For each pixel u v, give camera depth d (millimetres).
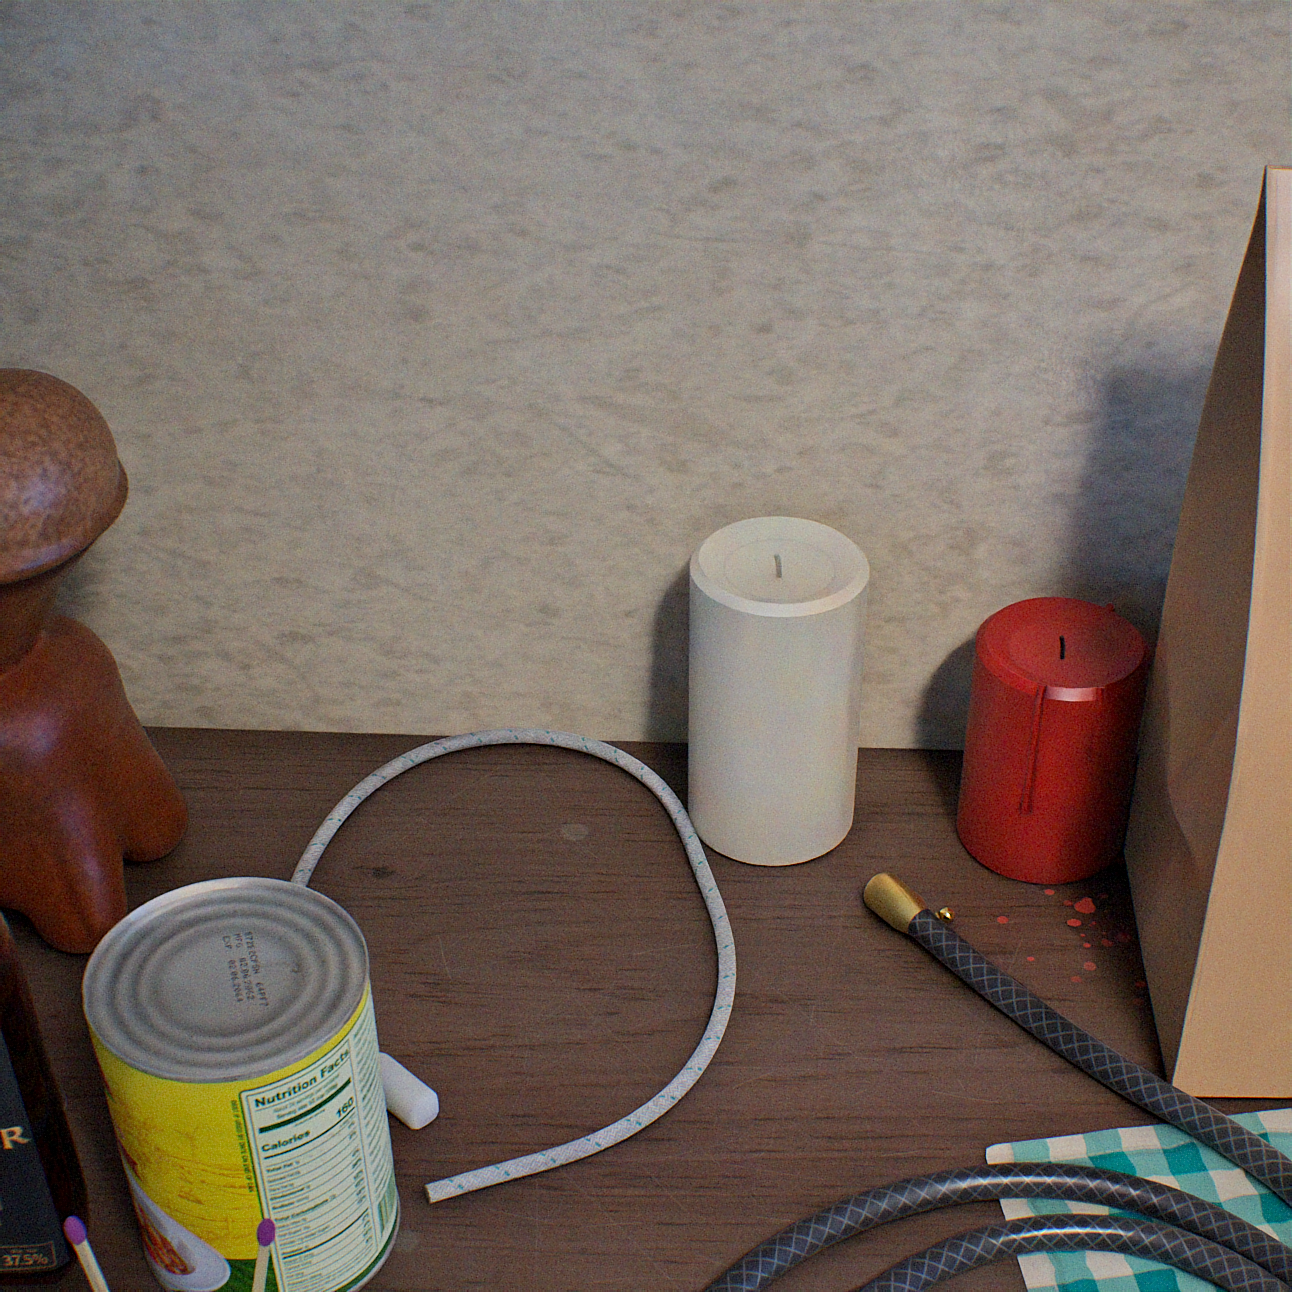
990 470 714
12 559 592
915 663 762
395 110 650
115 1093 529
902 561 737
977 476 716
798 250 671
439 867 727
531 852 733
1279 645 552
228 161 662
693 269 677
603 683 774
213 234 677
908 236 666
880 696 771
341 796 759
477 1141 623
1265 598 549
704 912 707
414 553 746
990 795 706
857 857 730
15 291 692
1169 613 666
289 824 746
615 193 663
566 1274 581
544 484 726
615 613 756
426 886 718
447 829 744
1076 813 698
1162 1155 614
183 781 766
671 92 642
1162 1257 574
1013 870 716
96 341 702
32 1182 547
